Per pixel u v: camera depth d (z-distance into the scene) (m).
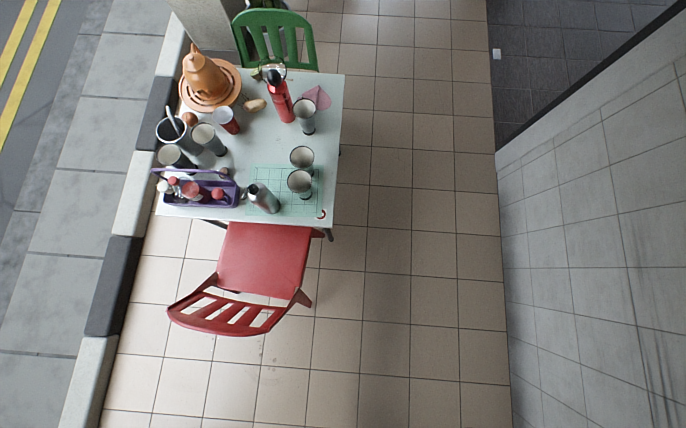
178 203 1.011
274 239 1.312
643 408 0.878
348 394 1.540
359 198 1.812
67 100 1.994
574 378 1.139
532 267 1.438
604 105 1.092
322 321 1.631
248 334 0.865
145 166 1.763
